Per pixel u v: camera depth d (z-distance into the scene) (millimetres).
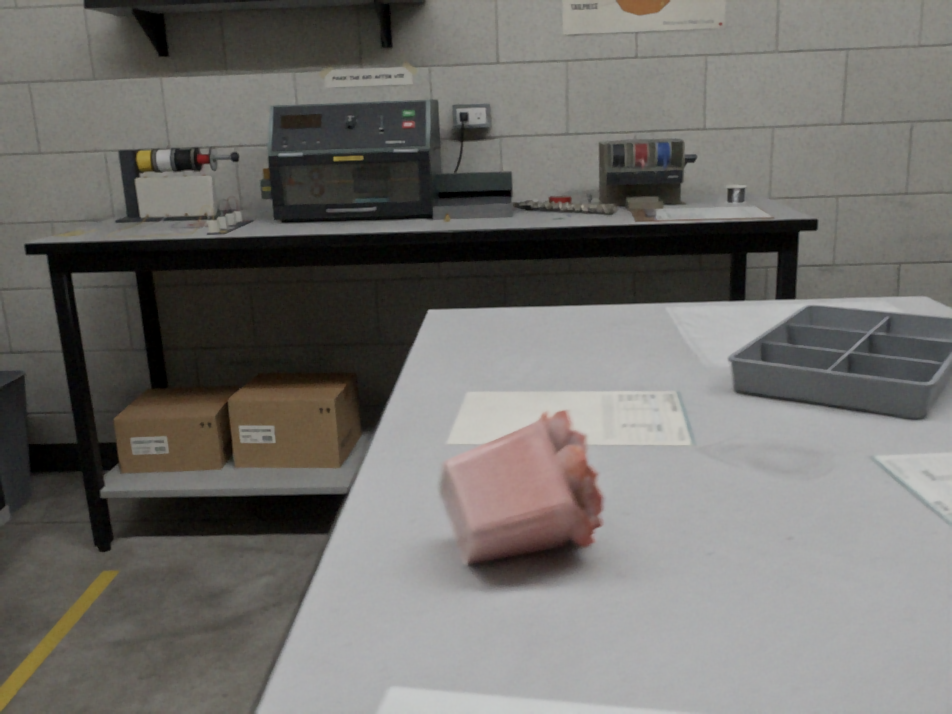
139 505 2835
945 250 2818
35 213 2896
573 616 530
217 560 2470
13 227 2910
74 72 2775
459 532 584
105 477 2582
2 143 2841
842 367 902
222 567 2431
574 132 2766
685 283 2876
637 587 559
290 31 2719
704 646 497
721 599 542
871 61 2680
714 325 1173
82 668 2011
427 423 858
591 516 576
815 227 2184
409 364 1054
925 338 955
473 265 2886
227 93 2774
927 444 763
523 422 848
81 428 2438
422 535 636
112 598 2297
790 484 696
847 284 2857
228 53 2743
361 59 2733
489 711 449
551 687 467
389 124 2403
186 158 2604
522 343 1125
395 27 2705
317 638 518
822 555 588
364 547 622
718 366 1001
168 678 1964
